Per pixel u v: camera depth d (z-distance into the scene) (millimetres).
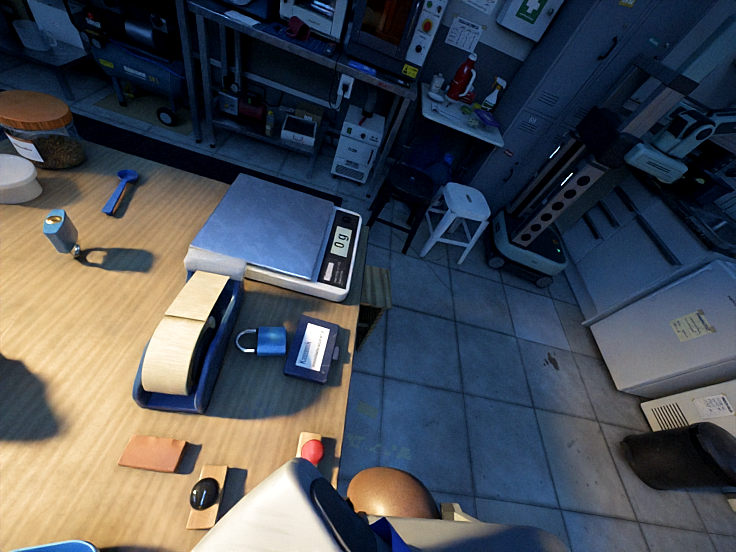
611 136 1569
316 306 590
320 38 1817
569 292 2466
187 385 365
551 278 2287
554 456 1543
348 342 565
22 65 2053
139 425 396
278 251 575
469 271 2221
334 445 454
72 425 377
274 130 2160
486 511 1289
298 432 449
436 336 1770
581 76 1808
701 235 1675
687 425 1537
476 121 1936
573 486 1479
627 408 1900
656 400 1853
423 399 1508
